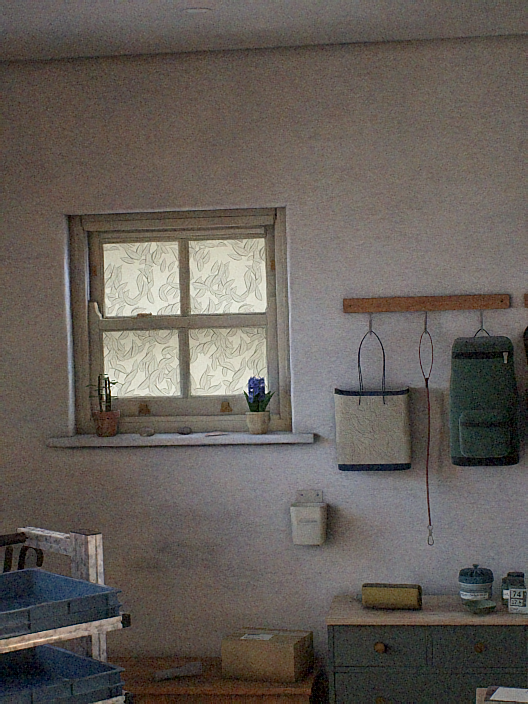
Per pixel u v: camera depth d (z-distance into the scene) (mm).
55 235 5425
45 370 5456
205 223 5436
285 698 4992
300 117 5285
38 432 5472
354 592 5346
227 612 5412
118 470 5439
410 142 5238
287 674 5022
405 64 5226
